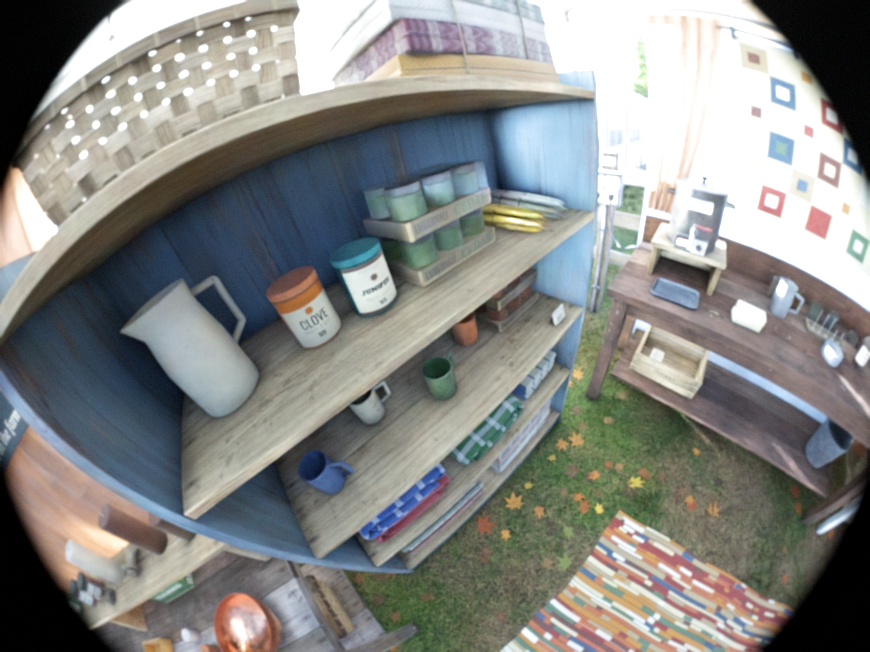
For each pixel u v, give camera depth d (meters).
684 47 0.496
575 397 1.538
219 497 0.265
